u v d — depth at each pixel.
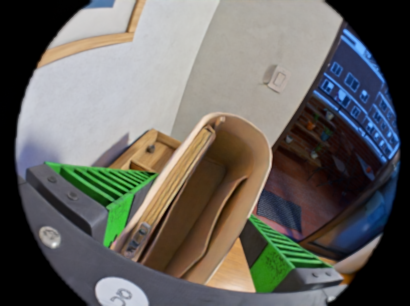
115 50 0.300
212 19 0.629
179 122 1.012
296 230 1.551
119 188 0.073
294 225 1.581
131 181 0.090
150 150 0.514
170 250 0.206
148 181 0.106
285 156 2.524
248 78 0.751
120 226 0.070
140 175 0.114
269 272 0.067
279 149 2.608
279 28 0.560
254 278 0.075
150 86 0.555
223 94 0.837
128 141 0.608
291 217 1.657
